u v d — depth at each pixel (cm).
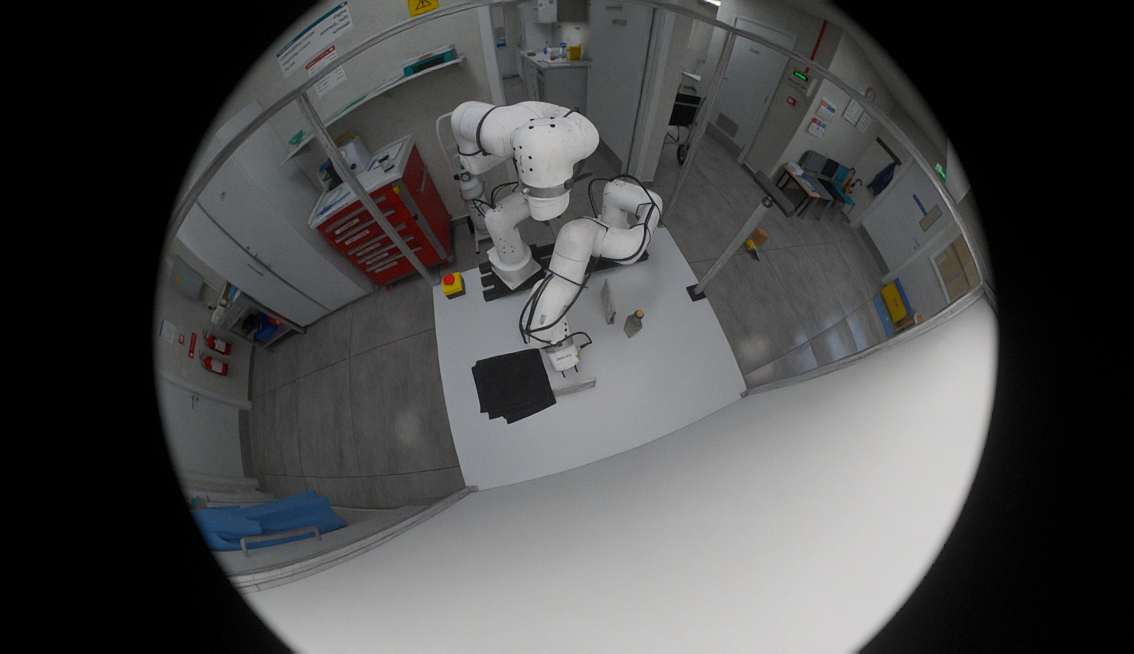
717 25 18.7
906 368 12.8
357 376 144.1
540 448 67.8
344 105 57.0
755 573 7.6
